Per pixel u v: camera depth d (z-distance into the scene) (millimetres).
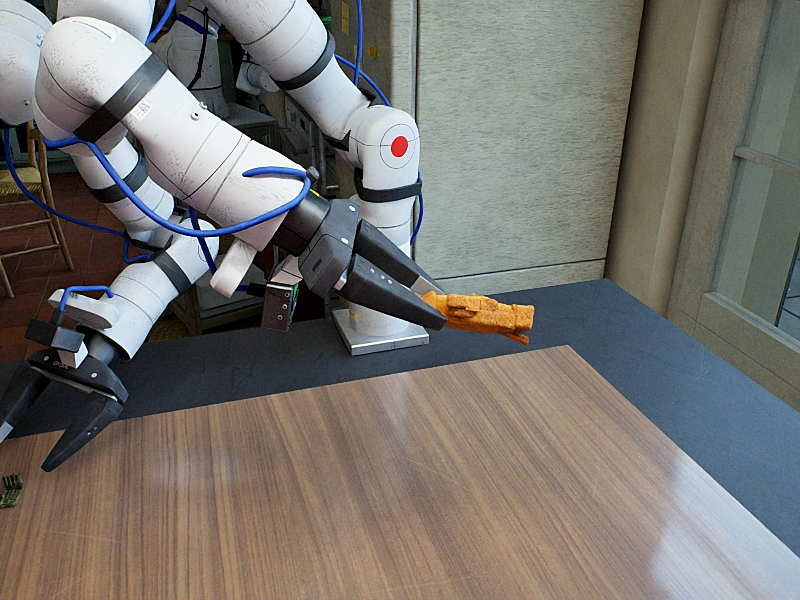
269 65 831
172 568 672
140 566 673
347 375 988
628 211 1839
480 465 811
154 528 718
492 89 1620
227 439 850
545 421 889
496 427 876
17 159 4845
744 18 1471
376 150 922
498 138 1677
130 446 836
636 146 1773
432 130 1618
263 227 534
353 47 1806
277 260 2822
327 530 718
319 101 914
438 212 1711
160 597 641
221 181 522
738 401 939
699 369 1010
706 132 1629
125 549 692
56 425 878
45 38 484
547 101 1675
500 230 1786
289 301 581
